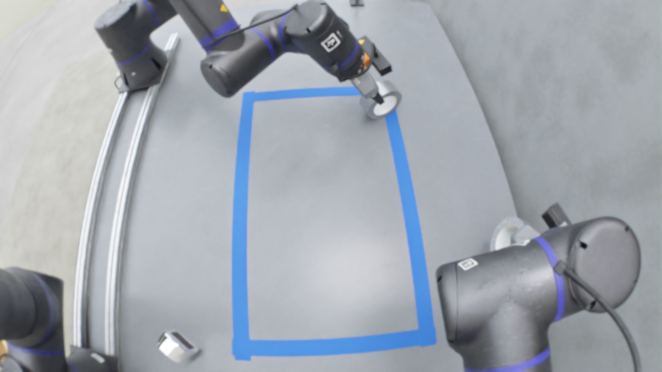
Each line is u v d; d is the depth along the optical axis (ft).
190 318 2.010
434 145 2.667
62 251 4.765
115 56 2.426
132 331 1.921
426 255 2.248
